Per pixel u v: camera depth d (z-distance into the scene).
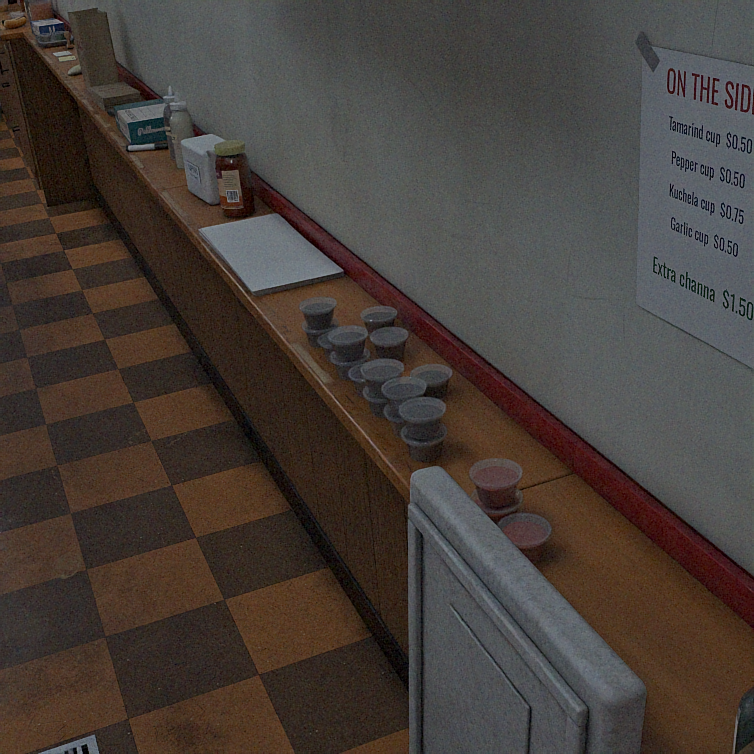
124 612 2.698
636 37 1.065
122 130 3.268
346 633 2.558
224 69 2.654
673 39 1.013
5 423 3.674
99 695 2.437
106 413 3.679
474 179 1.486
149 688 2.444
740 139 0.956
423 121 1.600
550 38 1.215
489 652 1.115
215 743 2.277
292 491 2.991
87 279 4.879
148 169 2.901
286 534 2.946
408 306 1.802
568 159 1.241
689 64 0.996
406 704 2.333
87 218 5.717
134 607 2.713
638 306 1.179
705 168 1.011
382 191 1.832
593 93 1.160
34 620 2.699
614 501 1.300
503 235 1.444
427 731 1.348
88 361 4.075
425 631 1.288
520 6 1.259
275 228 2.328
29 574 2.877
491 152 1.418
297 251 2.185
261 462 3.299
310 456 2.724
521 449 1.445
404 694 2.361
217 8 2.575
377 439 1.501
